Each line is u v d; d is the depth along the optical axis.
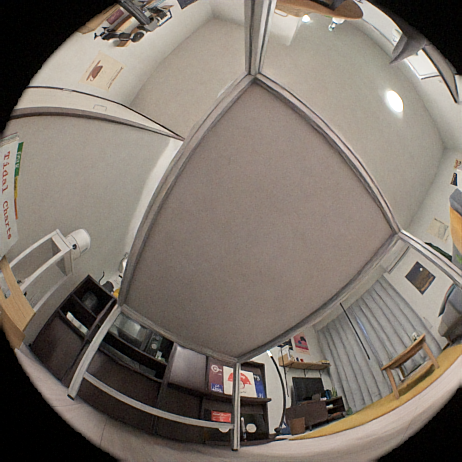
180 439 0.283
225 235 0.563
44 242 0.300
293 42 1.194
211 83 1.543
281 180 0.493
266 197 0.514
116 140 0.544
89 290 0.907
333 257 0.605
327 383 1.820
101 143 0.458
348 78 1.399
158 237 0.565
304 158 0.465
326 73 1.416
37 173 0.179
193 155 0.459
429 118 1.322
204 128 0.395
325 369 2.150
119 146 0.596
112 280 1.386
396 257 2.274
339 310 2.945
